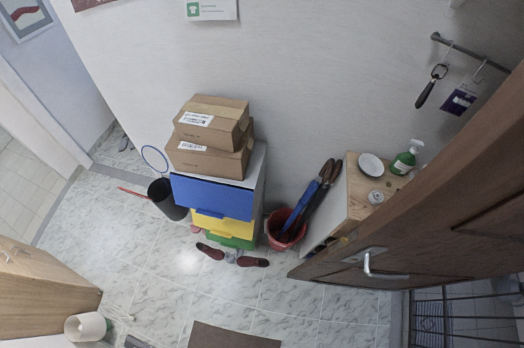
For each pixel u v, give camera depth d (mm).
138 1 395
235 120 535
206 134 549
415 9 284
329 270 693
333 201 786
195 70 580
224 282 1234
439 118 476
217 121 534
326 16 367
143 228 1436
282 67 515
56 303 728
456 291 1062
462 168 138
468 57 307
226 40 477
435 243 292
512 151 101
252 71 547
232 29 447
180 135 592
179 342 993
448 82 380
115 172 1748
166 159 1092
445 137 519
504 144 100
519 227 177
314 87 543
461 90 337
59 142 1374
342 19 362
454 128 479
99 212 1499
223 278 1249
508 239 204
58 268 970
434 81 352
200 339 1010
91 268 1218
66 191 1614
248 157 717
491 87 329
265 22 415
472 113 412
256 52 492
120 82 672
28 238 1291
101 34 489
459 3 226
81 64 1438
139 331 1006
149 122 860
